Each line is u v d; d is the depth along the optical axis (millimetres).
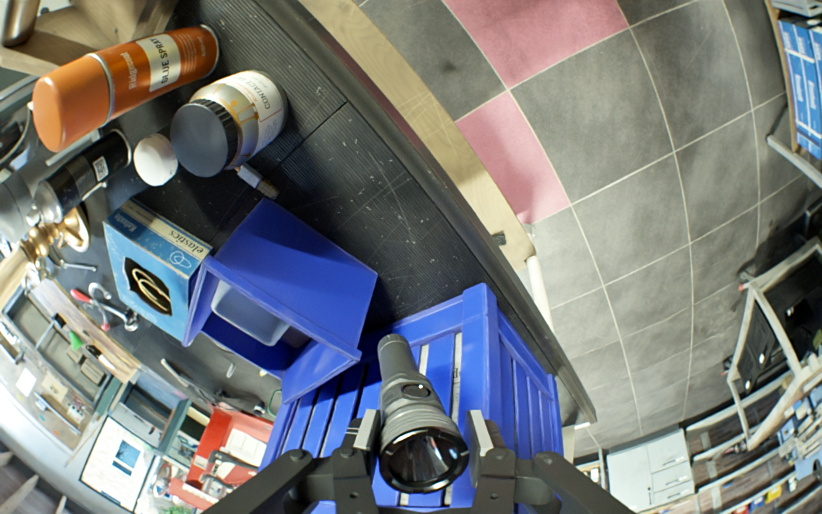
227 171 357
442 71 910
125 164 350
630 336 1560
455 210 354
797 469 547
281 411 502
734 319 1344
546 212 1177
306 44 254
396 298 456
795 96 386
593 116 903
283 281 326
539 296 964
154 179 302
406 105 836
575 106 897
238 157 255
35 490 1598
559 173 1065
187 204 399
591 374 1836
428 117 851
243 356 517
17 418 2082
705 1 478
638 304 1398
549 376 520
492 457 106
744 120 689
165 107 302
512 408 346
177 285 408
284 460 102
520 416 357
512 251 1103
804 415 628
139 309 489
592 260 1281
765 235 948
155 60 180
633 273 1283
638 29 660
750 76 565
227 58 263
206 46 235
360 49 744
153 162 286
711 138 799
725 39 532
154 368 902
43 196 212
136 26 184
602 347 1648
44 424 2545
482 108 970
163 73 195
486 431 127
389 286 443
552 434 440
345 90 282
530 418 388
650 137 888
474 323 367
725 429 2065
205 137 221
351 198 362
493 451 110
